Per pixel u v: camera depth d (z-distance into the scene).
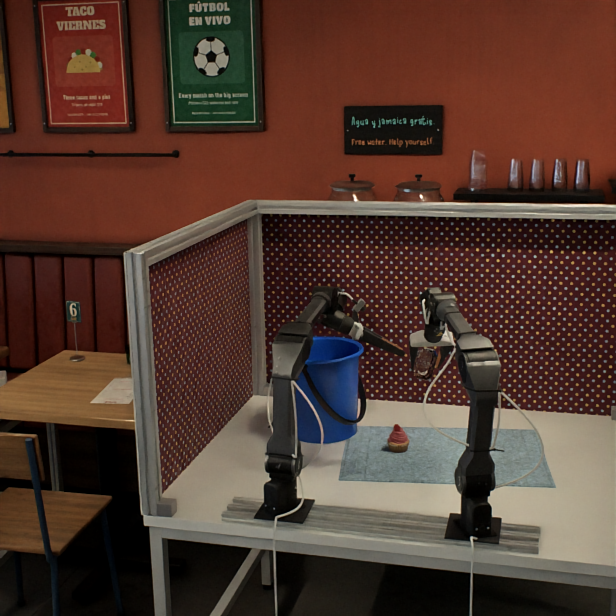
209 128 4.097
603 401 2.978
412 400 3.143
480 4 3.707
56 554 2.793
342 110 3.948
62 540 2.851
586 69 3.661
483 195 3.681
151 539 2.395
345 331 2.569
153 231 4.306
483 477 2.163
